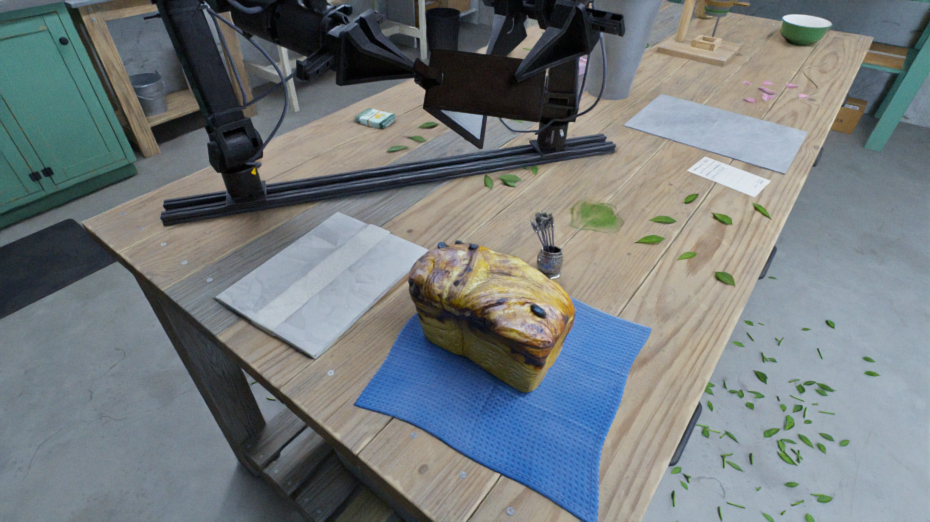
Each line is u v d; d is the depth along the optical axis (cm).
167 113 293.7
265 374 65.2
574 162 107.8
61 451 151.5
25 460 149.3
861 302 203.2
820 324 193.9
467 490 54.0
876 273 216.8
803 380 173.9
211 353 114.0
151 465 148.5
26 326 189.1
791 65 154.3
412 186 99.9
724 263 83.0
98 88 237.2
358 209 93.7
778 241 233.1
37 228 235.0
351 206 94.4
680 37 163.6
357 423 60.0
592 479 54.8
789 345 185.8
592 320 72.7
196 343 109.6
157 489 143.2
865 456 152.9
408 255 81.9
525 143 114.1
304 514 124.1
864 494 144.1
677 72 148.8
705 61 154.9
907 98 279.5
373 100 131.3
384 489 56.9
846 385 172.5
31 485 143.7
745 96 135.7
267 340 69.6
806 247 229.9
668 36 175.1
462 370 65.9
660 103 130.8
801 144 114.9
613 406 61.8
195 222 90.1
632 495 53.8
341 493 125.0
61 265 213.8
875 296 206.0
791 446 155.2
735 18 192.8
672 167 106.6
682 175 104.1
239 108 81.7
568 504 52.8
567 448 57.6
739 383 172.7
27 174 228.9
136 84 291.6
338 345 69.0
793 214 249.8
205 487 143.7
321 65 49.5
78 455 150.6
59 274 209.5
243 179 88.1
